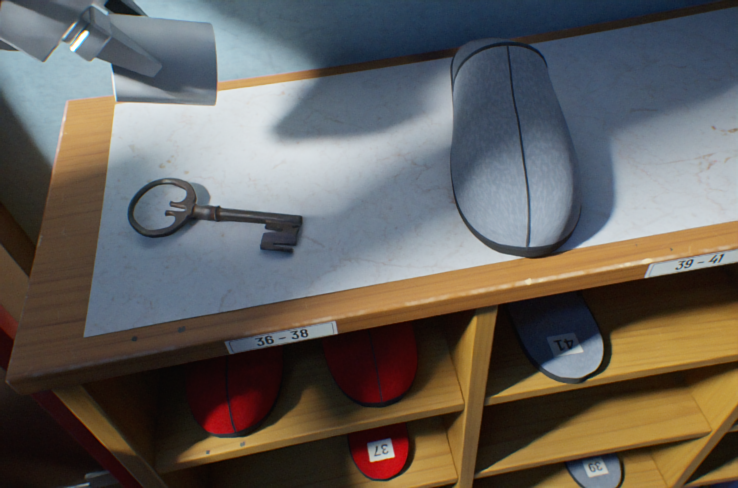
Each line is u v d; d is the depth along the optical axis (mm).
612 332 637
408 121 565
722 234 466
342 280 454
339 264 463
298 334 440
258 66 617
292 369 625
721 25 631
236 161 541
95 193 523
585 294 667
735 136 531
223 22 579
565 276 450
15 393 833
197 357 438
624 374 610
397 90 595
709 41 616
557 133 474
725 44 611
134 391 553
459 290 444
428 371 617
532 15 633
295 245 476
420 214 492
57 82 595
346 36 611
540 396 795
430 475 738
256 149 550
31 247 725
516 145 461
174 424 595
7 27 366
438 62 620
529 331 629
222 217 488
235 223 494
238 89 606
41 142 639
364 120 569
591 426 768
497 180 447
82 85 601
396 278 453
